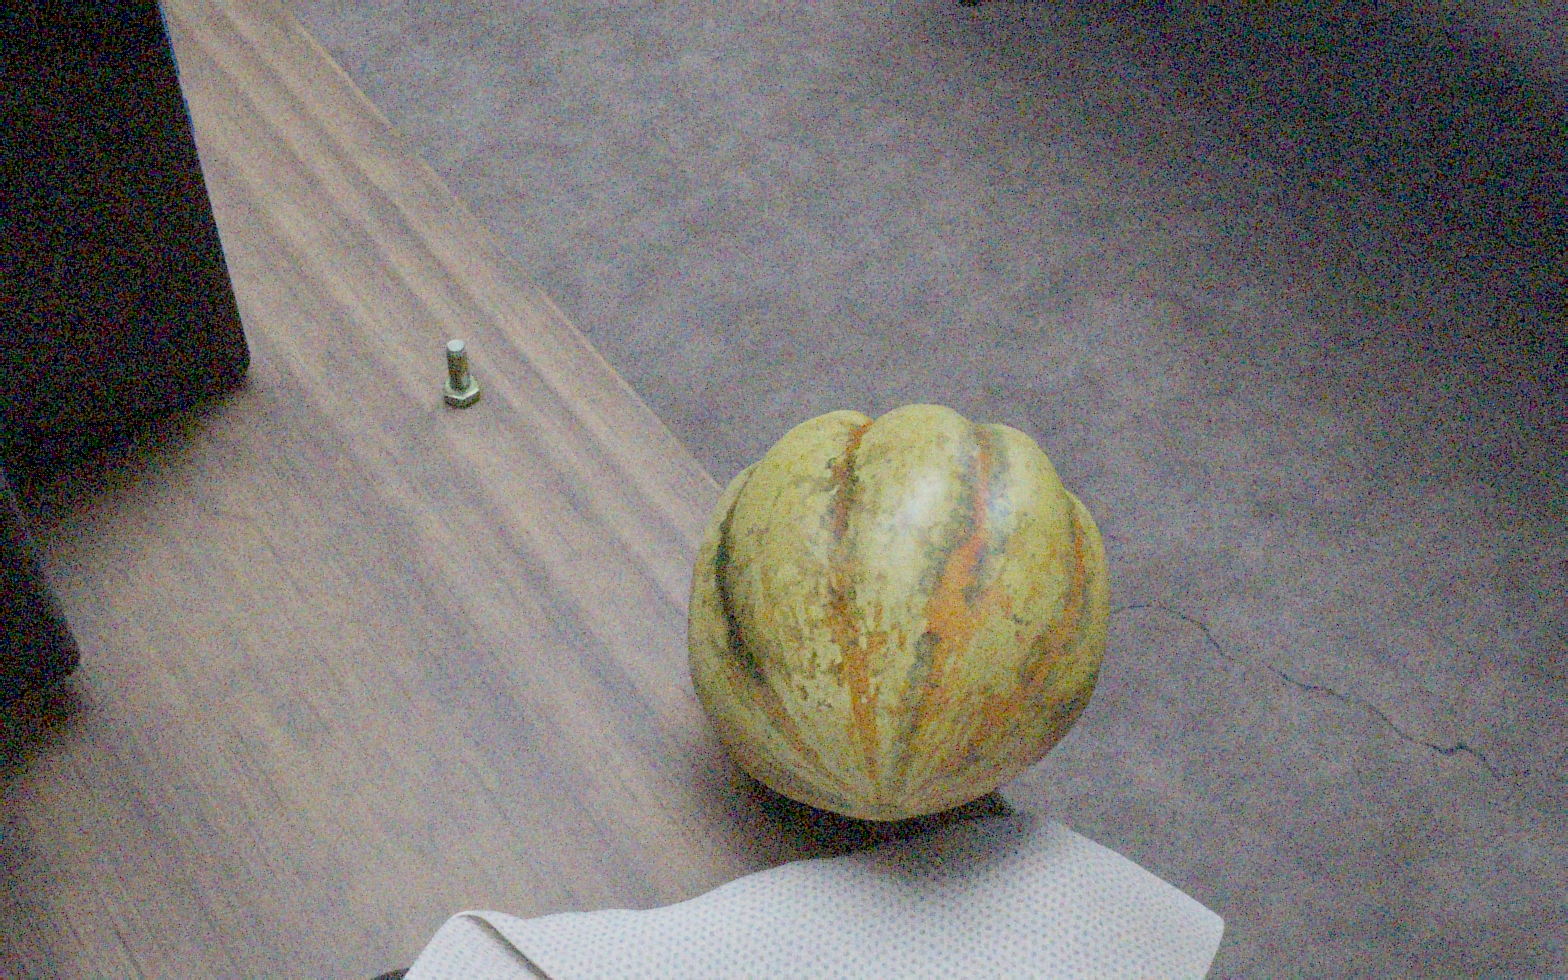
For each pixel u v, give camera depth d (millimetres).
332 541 491
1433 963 1244
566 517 499
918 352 1578
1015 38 1856
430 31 1822
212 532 491
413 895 428
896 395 1546
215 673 463
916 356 1575
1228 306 1629
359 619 476
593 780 449
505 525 497
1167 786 1321
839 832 443
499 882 431
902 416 411
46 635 431
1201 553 1455
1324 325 1619
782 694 395
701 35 1837
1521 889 1281
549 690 465
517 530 496
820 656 390
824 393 1544
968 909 424
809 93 1788
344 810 441
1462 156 1771
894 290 1624
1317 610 1425
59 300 463
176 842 434
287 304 544
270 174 579
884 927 418
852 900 420
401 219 569
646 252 1640
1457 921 1264
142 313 483
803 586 391
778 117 1763
